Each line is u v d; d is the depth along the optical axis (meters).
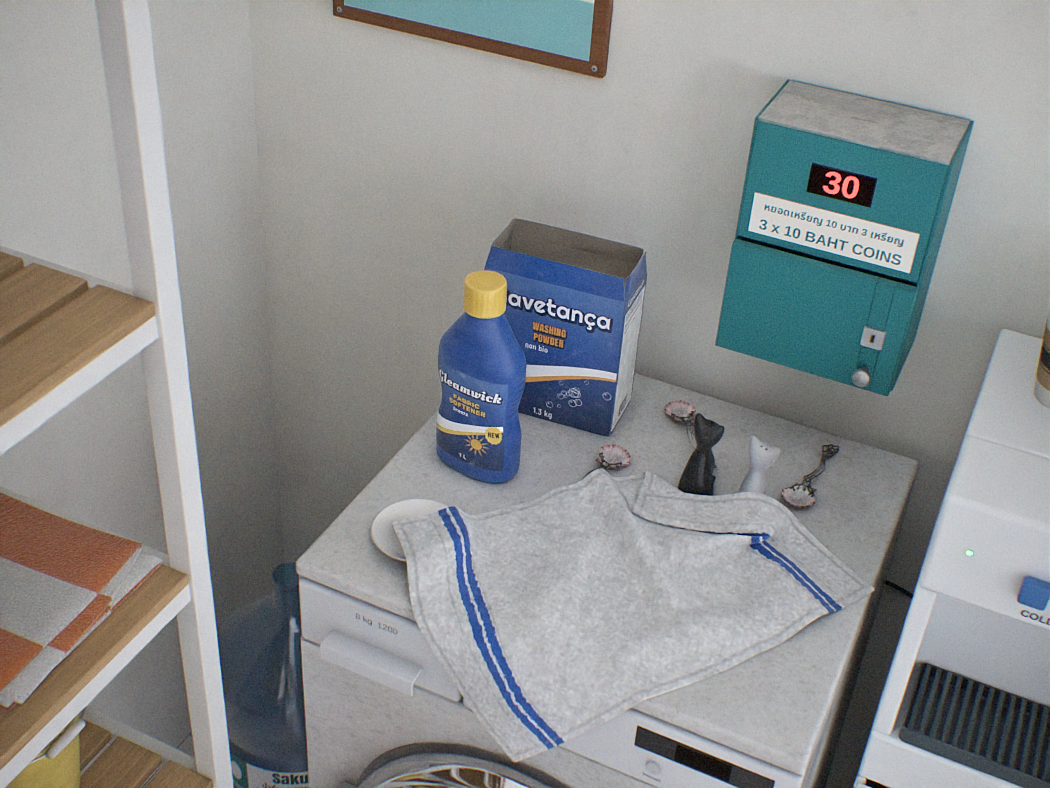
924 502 1.798
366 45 1.820
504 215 1.863
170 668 2.220
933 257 1.552
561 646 1.410
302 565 1.500
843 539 1.583
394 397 2.141
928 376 1.699
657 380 1.835
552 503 1.594
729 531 1.554
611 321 1.623
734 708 1.359
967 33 1.463
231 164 1.951
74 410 1.785
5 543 1.397
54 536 1.407
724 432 1.744
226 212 1.976
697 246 1.751
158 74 1.739
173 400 1.275
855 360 1.560
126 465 1.932
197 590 1.424
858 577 1.526
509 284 1.651
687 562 1.524
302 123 1.938
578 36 1.654
